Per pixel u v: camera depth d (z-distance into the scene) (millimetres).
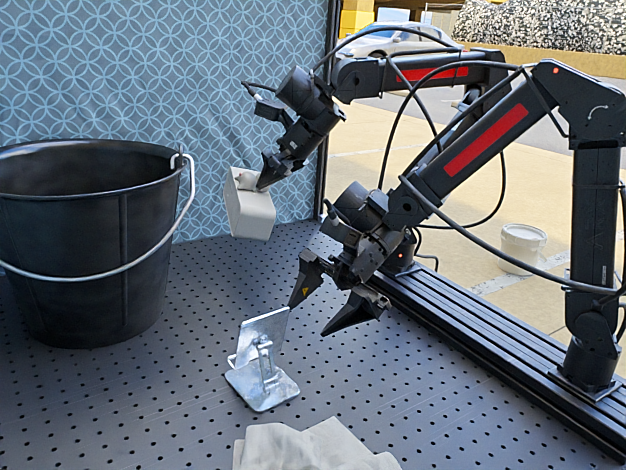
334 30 1138
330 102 855
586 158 593
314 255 756
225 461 589
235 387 698
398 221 709
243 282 984
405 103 733
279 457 590
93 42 891
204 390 697
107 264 701
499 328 822
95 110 932
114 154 888
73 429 619
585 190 605
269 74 1104
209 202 1135
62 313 722
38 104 878
